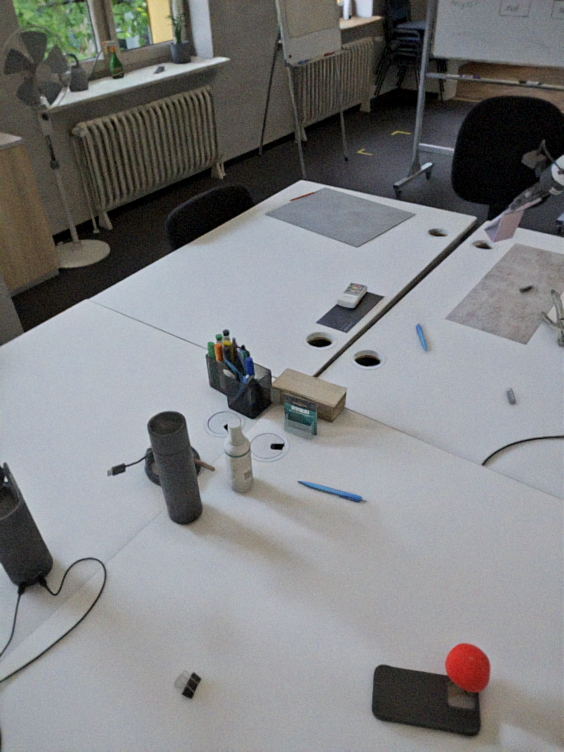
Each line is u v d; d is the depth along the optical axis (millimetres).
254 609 972
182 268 1971
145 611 976
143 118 3956
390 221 2197
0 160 2961
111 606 986
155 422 996
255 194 4425
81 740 826
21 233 3191
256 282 1877
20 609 1005
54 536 1123
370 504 1135
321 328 1655
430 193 4311
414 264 1932
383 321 1685
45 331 1693
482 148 2559
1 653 928
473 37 3590
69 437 1338
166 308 1772
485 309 1713
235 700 860
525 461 1242
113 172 3867
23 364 1569
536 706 838
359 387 1456
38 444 1324
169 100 4061
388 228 2150
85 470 1256
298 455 1245
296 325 1671
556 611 949
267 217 2278
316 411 1245
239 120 4835
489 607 959
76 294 3330
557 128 2420
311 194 2438
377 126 5700
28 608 1006
